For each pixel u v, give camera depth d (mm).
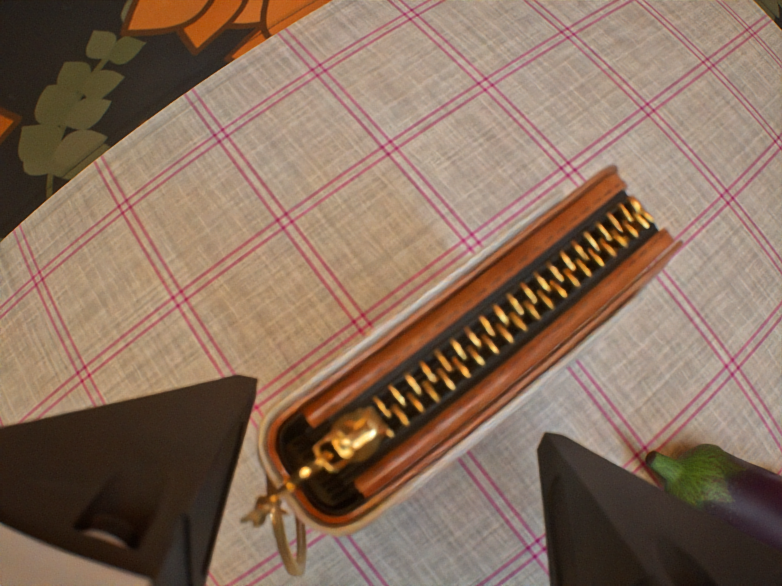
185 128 288
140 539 62
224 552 233
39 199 280
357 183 273
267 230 270
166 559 54
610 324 94
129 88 265
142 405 88
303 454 95
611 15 291
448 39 292
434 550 229
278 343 256
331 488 99
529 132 274
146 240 273
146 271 269
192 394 98
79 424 76
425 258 261
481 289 97
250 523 236
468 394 93
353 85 288
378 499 87
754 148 265
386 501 87
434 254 261
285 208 272
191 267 268
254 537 234
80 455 68
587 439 236
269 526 235
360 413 91
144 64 259
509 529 229
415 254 262
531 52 287
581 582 84
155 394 94
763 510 182
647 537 77
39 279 273
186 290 265
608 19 291
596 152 269
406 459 90
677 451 231
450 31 293
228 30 277
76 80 237
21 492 56
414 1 300
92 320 265
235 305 261
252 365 254
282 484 88
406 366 95
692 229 256
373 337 94
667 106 274
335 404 93
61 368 260
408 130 279
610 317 94
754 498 185
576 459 104
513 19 293
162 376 255
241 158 281
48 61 216
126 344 260
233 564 232
